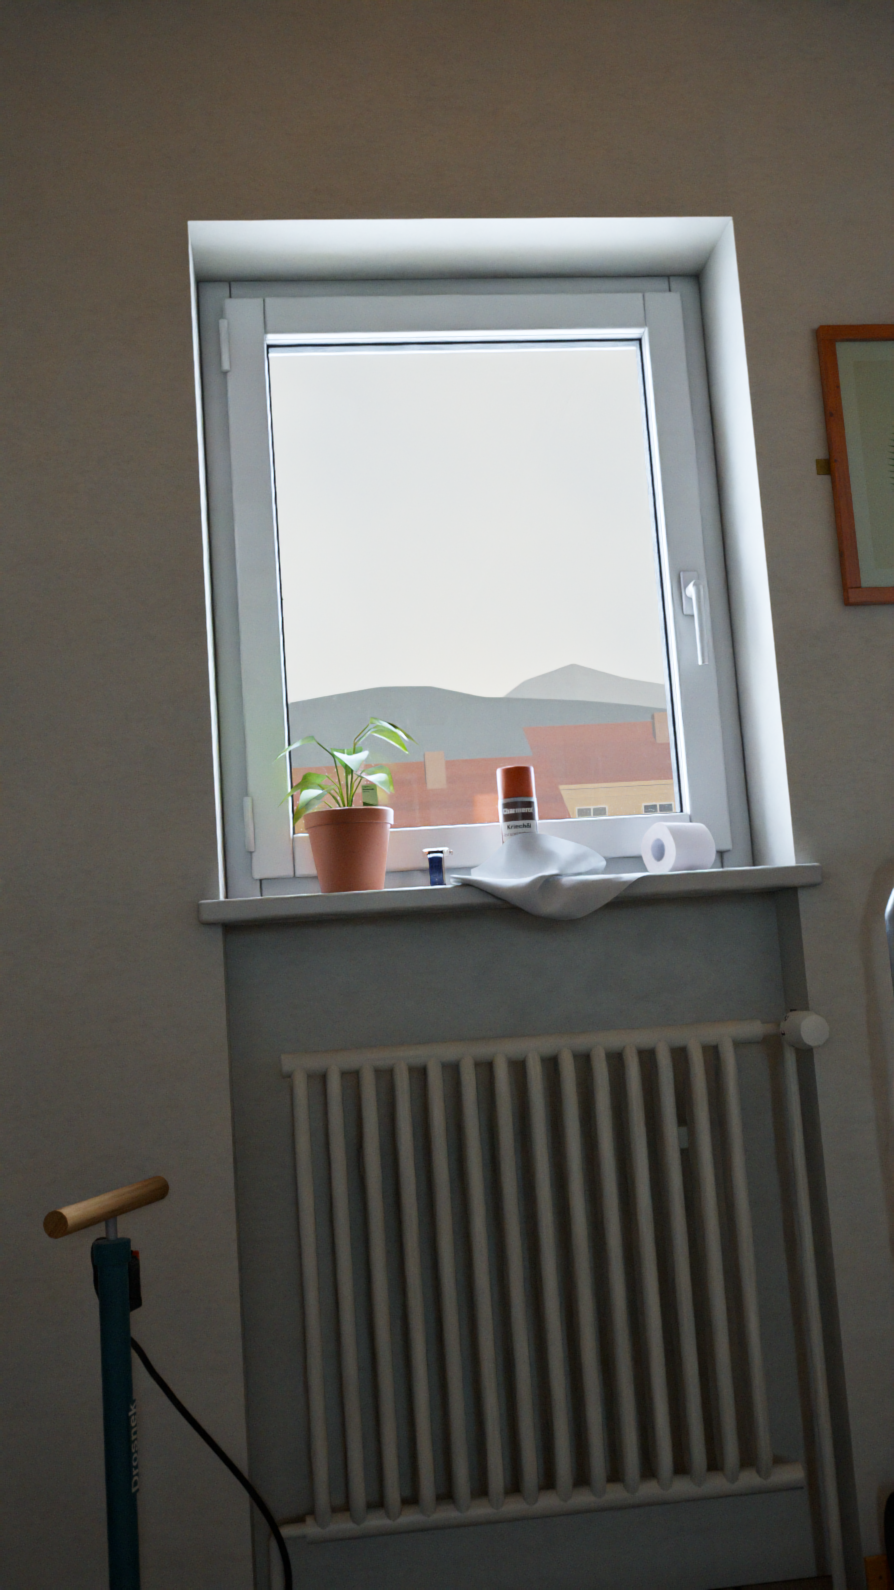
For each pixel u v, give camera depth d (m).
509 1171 1.922
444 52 2.142
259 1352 1.969
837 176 2.185
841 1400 1.969
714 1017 2.097
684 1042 1.987
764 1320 2.048
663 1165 1.988
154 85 2.086
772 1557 2.006
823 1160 1.988
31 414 2.004
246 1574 1.837
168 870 1.942
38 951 1.910
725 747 2.230
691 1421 1.908
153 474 2.011
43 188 2.048
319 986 2.042
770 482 2.108
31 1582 1.809
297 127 2.102
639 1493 1.901
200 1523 1.839
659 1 2.191
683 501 2.252
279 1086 2.018
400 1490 1.864
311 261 2.203
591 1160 2.051
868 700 2.080
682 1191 1.947
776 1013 2.108
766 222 2.162
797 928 2.041
